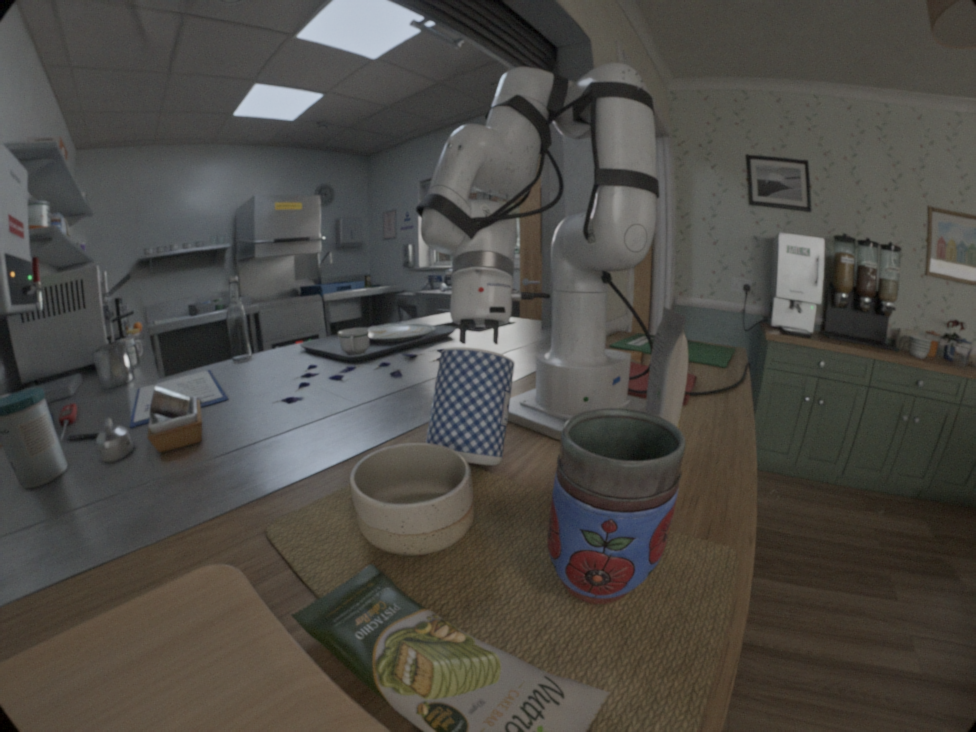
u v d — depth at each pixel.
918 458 1.082
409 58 1.753
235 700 0.116
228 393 0.648
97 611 0.130
